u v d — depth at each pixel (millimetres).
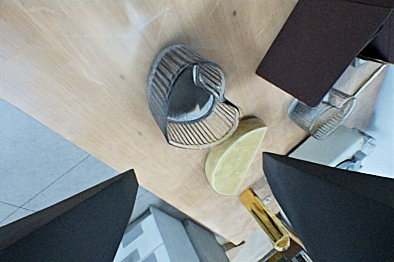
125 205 87
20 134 993
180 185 323
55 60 155
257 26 224
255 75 264
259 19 220
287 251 4170
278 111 336
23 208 1230
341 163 404
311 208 64
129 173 95
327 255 60
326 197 56
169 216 2032
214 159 294
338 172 59
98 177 1365
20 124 968
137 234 1673
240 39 223
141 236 1650
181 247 1785
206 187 364
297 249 4126
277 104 324
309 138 431
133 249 1615
